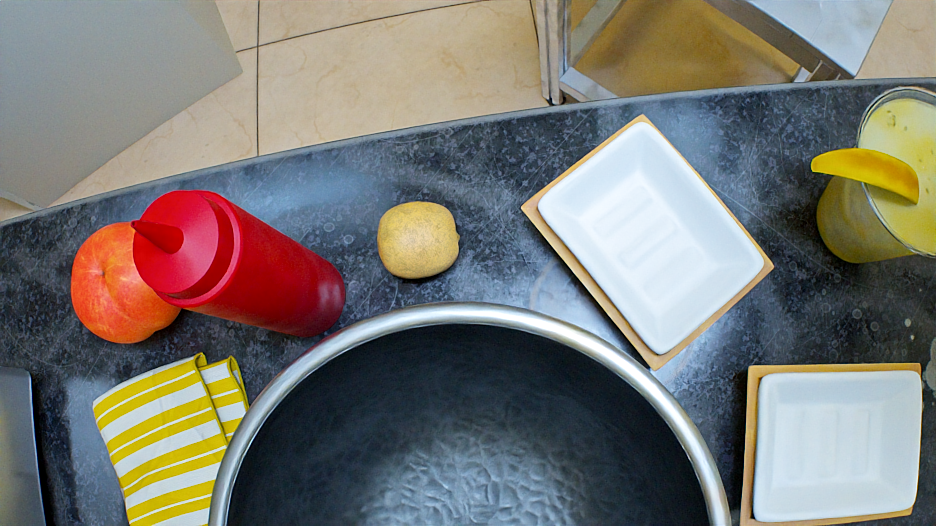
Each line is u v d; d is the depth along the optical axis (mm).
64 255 489
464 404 408
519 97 1346
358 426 397
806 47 633
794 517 345
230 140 1418
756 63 1294
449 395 404
